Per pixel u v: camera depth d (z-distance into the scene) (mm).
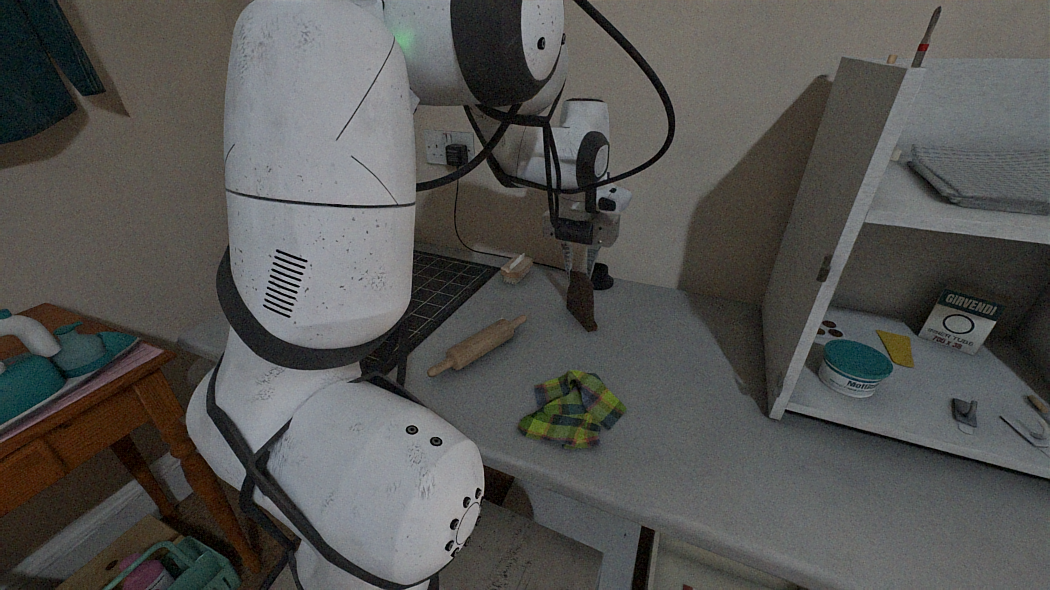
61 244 987
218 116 1242
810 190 701
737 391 711
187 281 1252
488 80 271
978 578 462
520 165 662
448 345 827
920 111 668
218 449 301
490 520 623
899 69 432
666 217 969
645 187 956
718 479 569
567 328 871
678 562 1150
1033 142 633
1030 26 626
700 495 550
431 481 258
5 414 630
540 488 1323
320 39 212
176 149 1161
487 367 770
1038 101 612
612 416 665
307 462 270
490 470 1425
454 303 954
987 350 725
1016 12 625
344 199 231
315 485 263
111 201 1055
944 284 759
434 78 283
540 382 735
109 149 1032
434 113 1083
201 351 841
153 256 1161
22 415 647
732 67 791
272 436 278
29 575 1034
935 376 671
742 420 657
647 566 1148
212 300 1330
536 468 589
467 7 244
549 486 587
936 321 733
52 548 1073
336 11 218
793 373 603
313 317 244
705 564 1146
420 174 1188
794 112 785
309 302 241
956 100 646
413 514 248
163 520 1287
